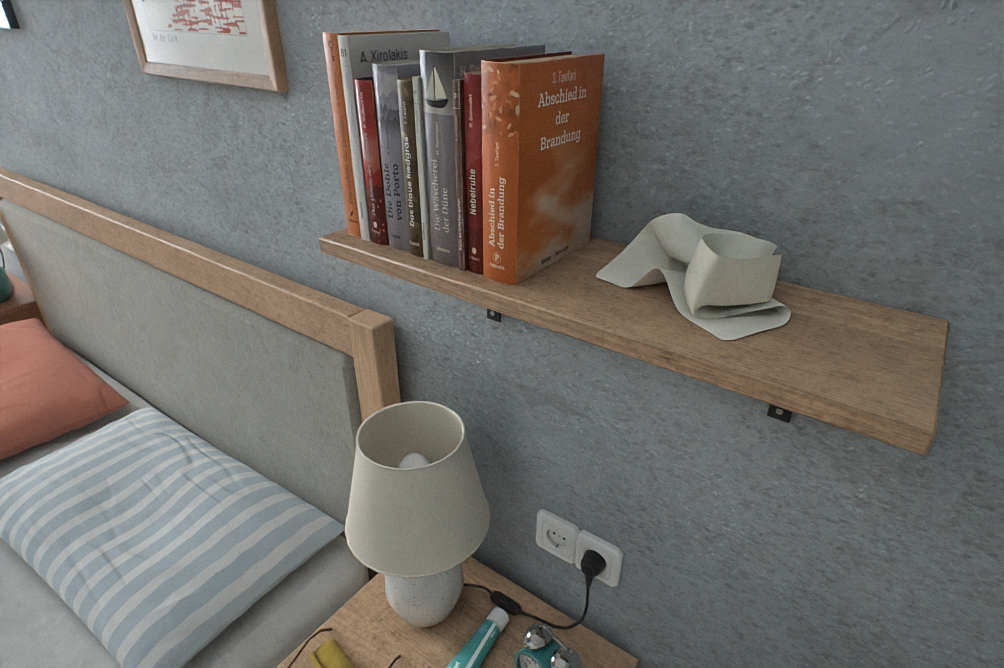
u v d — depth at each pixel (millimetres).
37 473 1213
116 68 1208
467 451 844
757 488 714
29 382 1491
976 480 567
